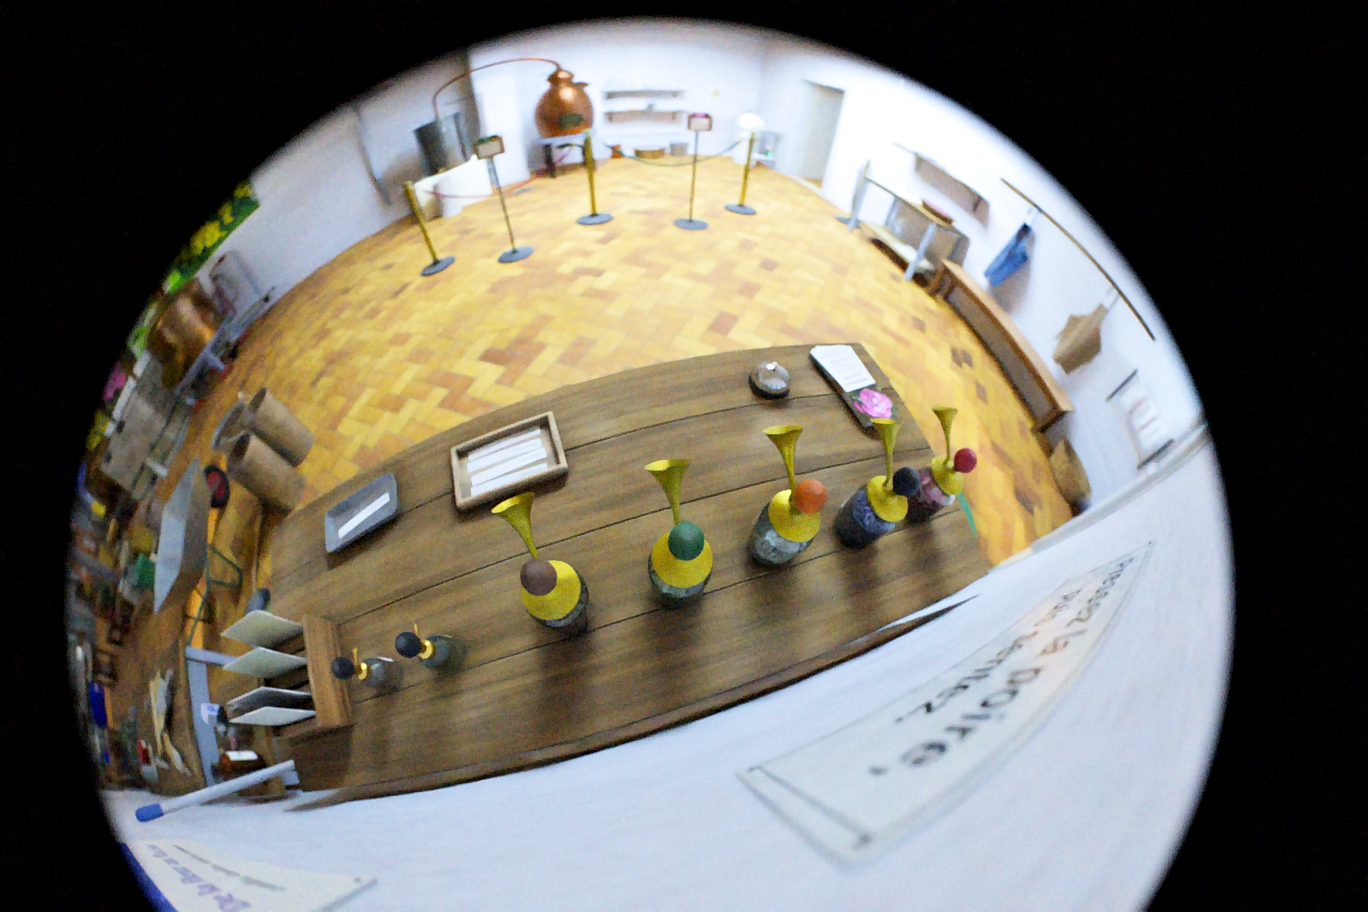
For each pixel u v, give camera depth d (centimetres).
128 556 109.9
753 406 72.3
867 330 186.9
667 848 15.5
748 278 194.0
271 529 159.2
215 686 138.6
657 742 53.1
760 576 65.6
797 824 13.0
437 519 67.3
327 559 65.8
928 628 57.7
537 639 63.0
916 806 9.9
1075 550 41.9
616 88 138.5
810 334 183.1
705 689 61.5
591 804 27.9
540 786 42.1
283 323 213.5
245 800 75.2
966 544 67.0
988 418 177.0
